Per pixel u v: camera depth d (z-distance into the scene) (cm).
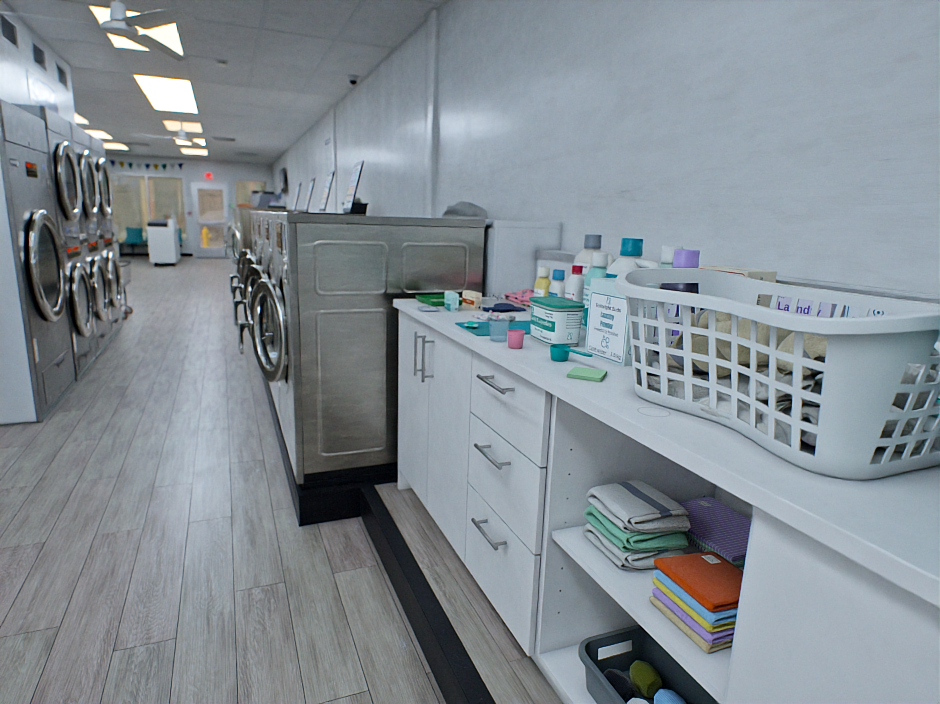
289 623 200.9
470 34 366.5
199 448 345.7
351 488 268.5
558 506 144.4
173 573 226.2
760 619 83.9
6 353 362.9
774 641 81.9
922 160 135.2
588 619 156.7
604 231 249.3
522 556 154.0
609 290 148.0
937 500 77.6
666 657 143.3
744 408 99.9
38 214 382.8
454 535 202.0
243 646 189.5
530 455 146.6
